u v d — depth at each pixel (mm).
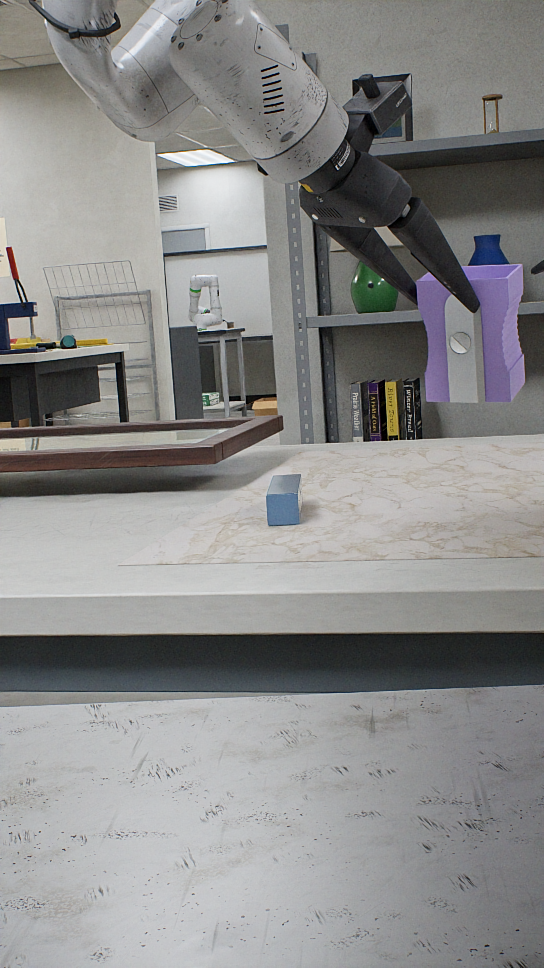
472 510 1246
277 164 925
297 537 1160
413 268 3671
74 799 659
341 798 636
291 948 489
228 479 1621
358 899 526
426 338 3692
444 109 3589
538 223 3576
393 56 3599
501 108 3554
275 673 983
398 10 3578
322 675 975
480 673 947
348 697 802
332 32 3627
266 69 871
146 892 545
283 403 3815
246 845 587
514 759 674
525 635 935
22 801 661
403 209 959
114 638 1009
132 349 8373
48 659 1025
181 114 945
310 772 675
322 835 593
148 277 8279
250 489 1506
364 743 715
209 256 13965
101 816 634
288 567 1029
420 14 3566
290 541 1142
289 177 934
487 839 576
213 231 14146
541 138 3161
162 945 498
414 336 3699
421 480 1486
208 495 1485
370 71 3619
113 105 908
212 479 1631
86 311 8407
